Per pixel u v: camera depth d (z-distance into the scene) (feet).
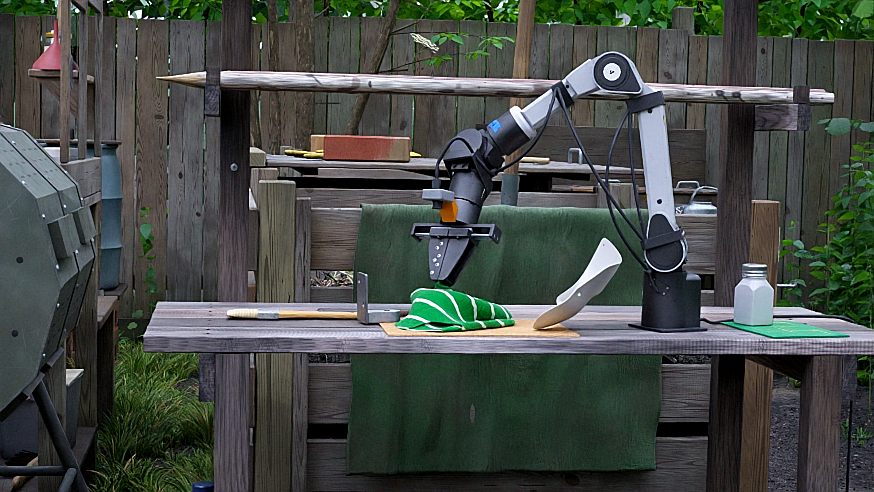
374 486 9.466
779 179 24.123
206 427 15.850
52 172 9.797
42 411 10.602
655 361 9.622
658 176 7.493
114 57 22.512
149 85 22.629
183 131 22.753
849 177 24.296
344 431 9.625
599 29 23.509
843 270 19.595
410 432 9.417
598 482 9.669
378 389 9.369
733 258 8.739
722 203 8.753
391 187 16.392
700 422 9.739
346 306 8.296
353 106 21.208
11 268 8.167
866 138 24.270
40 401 10.589
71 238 8.804
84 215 9.802
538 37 23.393
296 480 9.315
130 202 22.717
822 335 7.425
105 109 22.553
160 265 22.859
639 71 23.649
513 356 9.507
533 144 7.499
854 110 24.205
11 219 8.147
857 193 24.321
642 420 9.653
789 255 24.246
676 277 7.501
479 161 7.577
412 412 9.409
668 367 9.674
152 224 22.795
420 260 9.357
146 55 22.588
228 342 6.946
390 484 9.479
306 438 9.308
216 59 22.729
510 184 10.641
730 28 8.640
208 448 15.320
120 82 22.559
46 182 9.134
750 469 9.725
